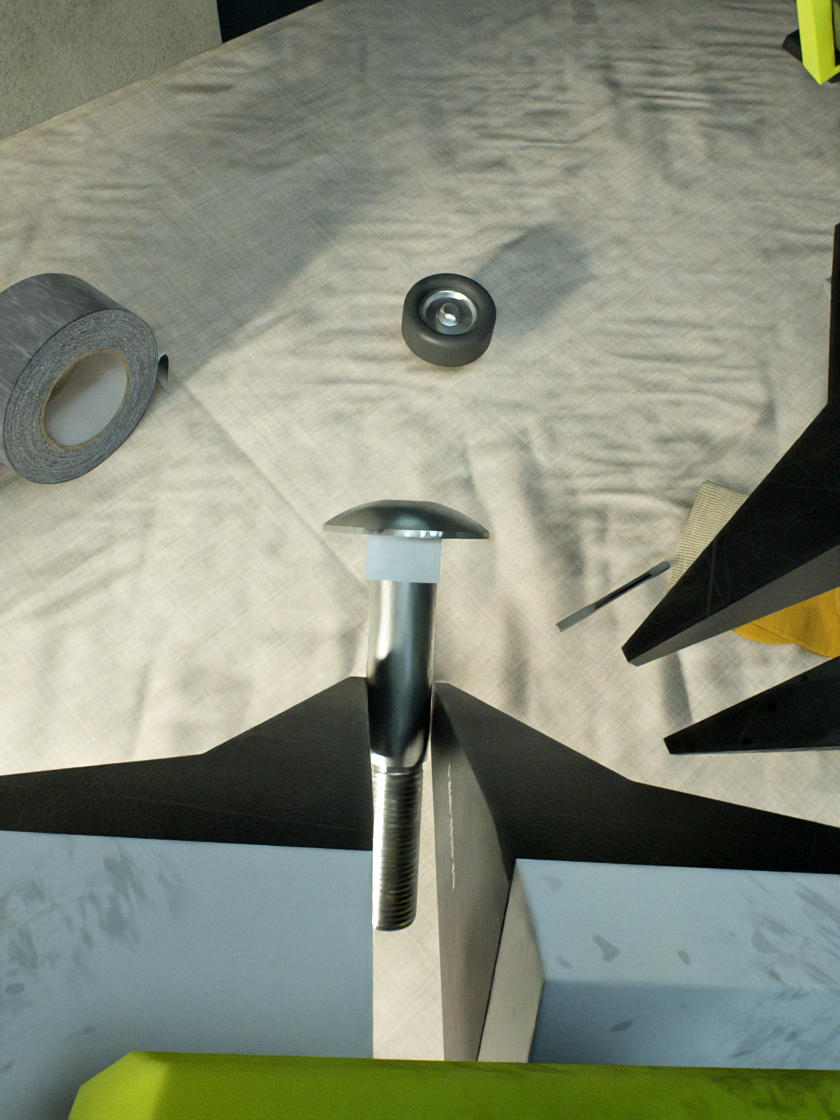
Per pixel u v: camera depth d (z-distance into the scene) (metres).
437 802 0.104
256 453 0.486
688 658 0.460
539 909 0.054
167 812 0.063
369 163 0.592
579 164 0.614
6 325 0.376
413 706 0.113
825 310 0.579
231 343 0.516
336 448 0.492
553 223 0.586
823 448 0.100
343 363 0.518
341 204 0.573
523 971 0.054
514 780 0.077
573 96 0.644
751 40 0.698
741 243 0.597
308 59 0.631
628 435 0.518
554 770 0.082
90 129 0.578
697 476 0.511
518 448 0.506
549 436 0.511
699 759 0.438
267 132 0.594
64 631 0.431
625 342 0.548
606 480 0.503
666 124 0.642
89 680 0.422
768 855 0.066
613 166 0.616
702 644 0.465
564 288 0.562
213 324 0.520
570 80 0.652
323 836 0.062
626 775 0.430
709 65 0.678
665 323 0.559
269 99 0.608
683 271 0.580
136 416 0.475
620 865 0.059
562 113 0.635
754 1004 0.050
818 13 0.123
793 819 0.073
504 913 0.061
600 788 0.077
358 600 0.455
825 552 0.099
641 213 0.599
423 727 0.115
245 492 0.474
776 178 0.630
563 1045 0.051
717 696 0.453
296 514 0.472
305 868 0.055
